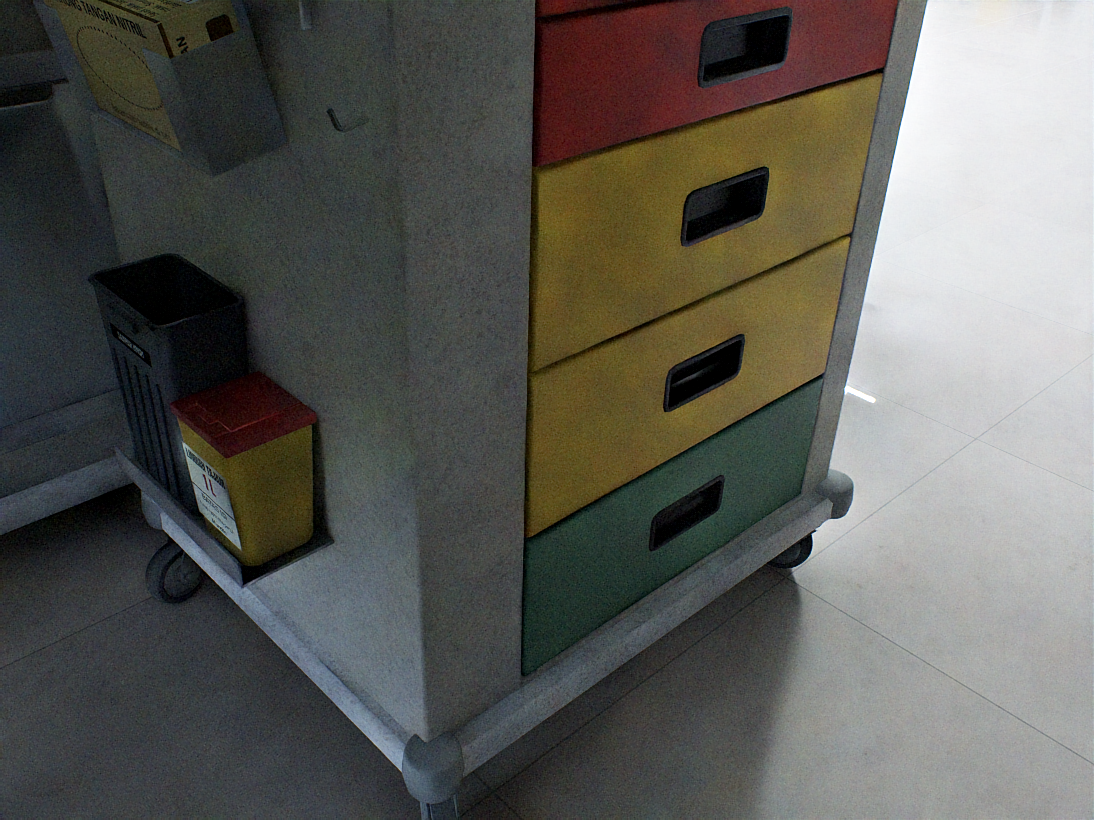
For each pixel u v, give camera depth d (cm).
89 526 170.7
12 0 125.0
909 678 147.2
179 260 114.6
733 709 141.4
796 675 147.0
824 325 136.2
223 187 102.4
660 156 99.5
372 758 133.0
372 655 115.4
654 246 104.6
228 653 147.7
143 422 115.0
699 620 155.8
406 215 81.6
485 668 114.8
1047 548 172.5
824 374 142.7
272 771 131.0
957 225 291.8
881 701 143.4
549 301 97.0
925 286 257.4
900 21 119.2
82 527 170.4
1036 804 130.1
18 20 126.3
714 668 147.7
